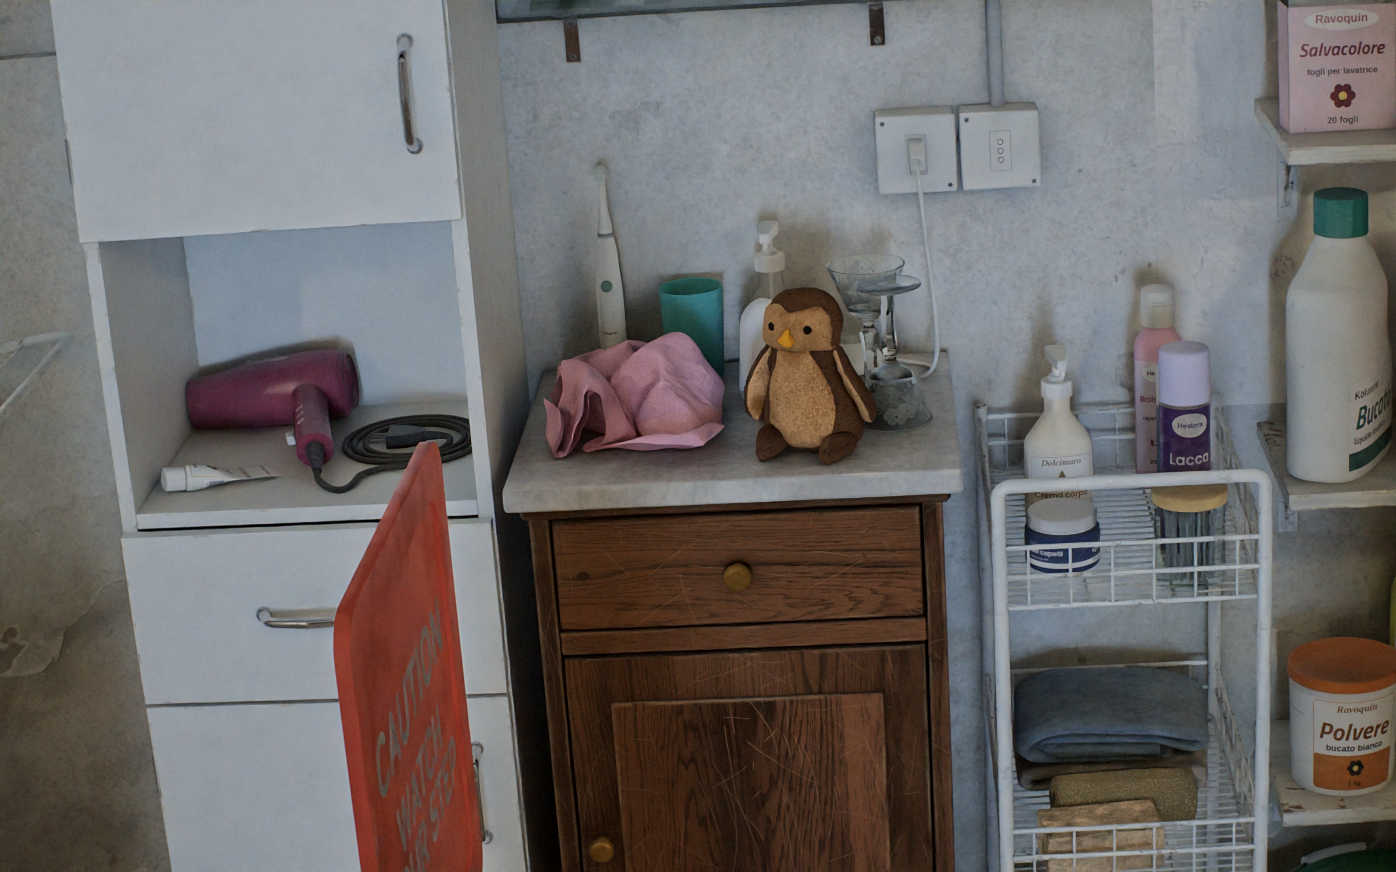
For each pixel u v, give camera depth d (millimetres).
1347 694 2829
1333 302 2691
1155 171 2871
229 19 2519
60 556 3082
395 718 1274
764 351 2661
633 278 2940
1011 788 2653
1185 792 2756
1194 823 2655
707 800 2729
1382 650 2901
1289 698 2906
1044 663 3061
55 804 3188
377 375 2982
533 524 2649
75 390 3016
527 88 2877
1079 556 2652
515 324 2901
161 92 2545
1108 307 2923
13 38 2918
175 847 2806
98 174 2574
